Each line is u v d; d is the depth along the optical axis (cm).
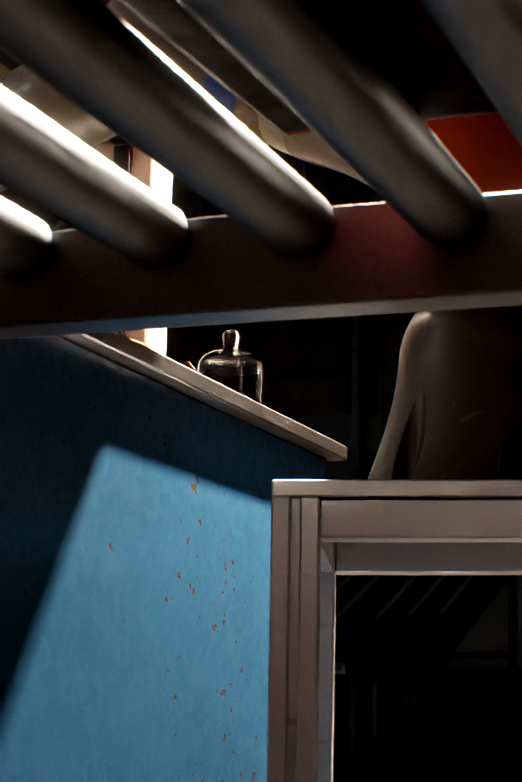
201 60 92.9
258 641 192.5
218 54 92.0
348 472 1965.4
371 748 1883.7
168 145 93.0
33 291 121.0
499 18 75.3
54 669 146.1
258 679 191.8
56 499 148.9
